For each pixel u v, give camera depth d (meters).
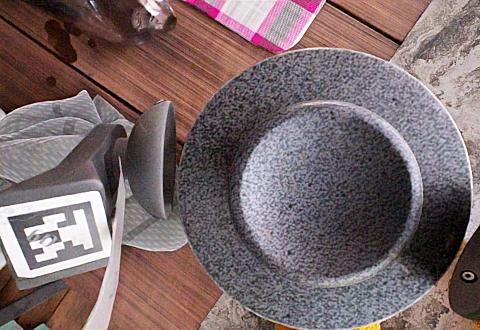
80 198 0.051
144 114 0.072
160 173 0.064
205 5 0.205
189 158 0.086
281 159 0.073
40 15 0.227
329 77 0.079
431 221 0.075
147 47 0.213
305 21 0.194
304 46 0.196
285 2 0.196
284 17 0.196
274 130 0.070
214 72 0.205
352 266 0.067
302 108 0.069
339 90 0.079
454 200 0.074
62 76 0.224
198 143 0.085
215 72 0.205
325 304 0.079
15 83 0.230
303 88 0.081
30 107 0.194
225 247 0.084
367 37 0.189
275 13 0.197
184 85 0.209
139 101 0.214
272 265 0.070
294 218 0.074
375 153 0.068
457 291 0.074
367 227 0.069
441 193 0.075
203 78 0.207
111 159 0.074
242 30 0.201
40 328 1.037
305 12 0.194
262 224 0.072
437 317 0.183
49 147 0.164
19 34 0.230
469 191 0.074
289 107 0.070
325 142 0.071
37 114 0.194
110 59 0.218
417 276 0.076
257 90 0.083
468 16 0.180
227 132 0.084
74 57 0.221
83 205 0.052
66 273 0.055
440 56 0.182
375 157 0.068
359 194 0.071
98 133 0.070
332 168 0.073
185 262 0.209
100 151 0.065
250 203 0.072
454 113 0.181
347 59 0.079
